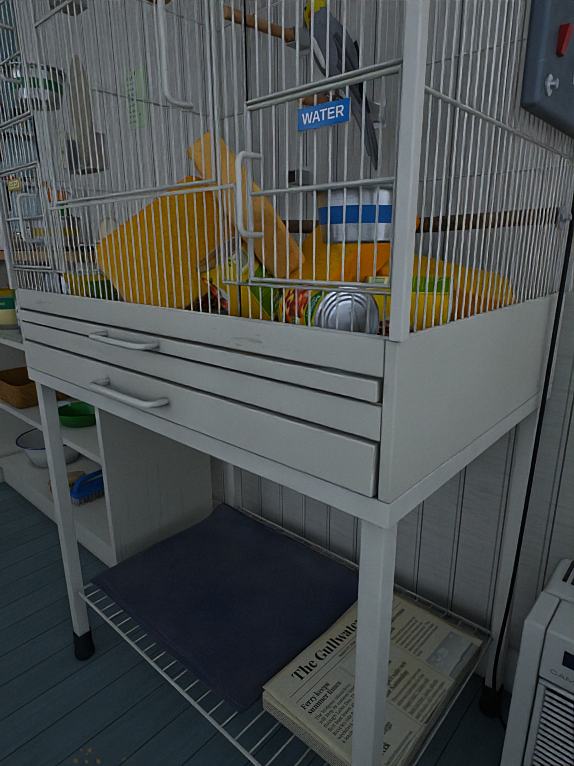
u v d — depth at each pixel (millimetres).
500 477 916
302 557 1098
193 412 566
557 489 852
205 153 618
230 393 519
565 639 601
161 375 602
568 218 626
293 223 915
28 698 977
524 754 686
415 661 808
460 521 992
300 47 914
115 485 1238
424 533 1057
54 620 1181
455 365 462
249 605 973
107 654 1081
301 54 931
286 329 446
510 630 969
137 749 876
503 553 846
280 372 457
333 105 363
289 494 1322
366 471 413
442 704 745
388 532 435
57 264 734
